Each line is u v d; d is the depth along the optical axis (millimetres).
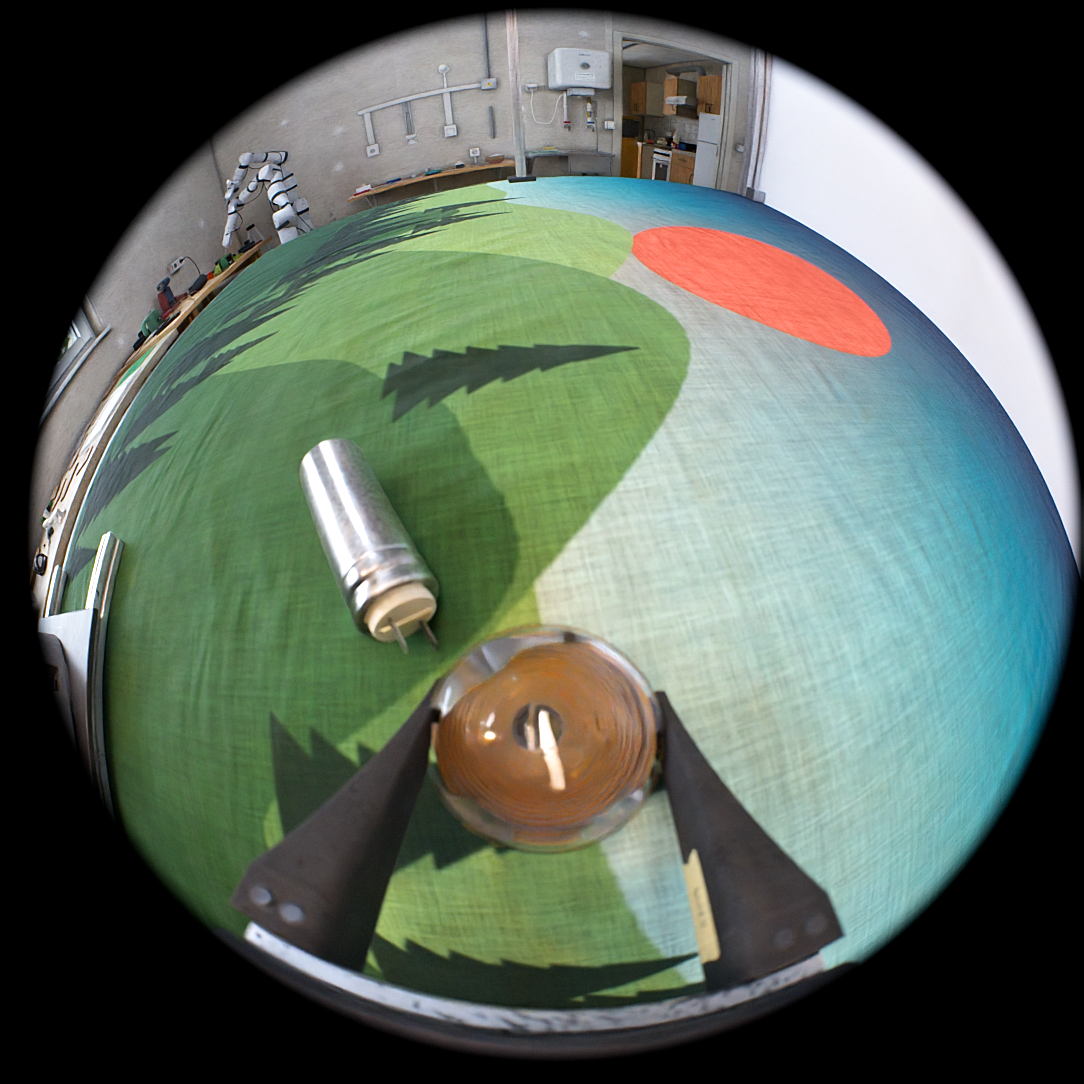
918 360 243
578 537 149
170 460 192
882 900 54
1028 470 177
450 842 94
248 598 137
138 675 110
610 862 90
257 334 276
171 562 147
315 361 227
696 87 1726
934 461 171
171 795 81
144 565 146
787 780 98
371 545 113
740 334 225
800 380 201
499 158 1669
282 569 144
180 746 97
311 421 192
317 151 1230
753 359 210
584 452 170
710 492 158
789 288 284
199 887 55
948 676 105
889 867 65
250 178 1124
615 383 194
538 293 253
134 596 135
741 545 145
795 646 123
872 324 267
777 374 203
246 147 835
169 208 621
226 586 140
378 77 817
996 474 169
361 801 55
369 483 134
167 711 104
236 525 157
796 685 115
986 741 78
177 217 747
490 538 149
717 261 304
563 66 936
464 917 79
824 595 132
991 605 117
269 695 116
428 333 230
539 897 84
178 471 184
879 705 106
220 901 55
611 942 73
